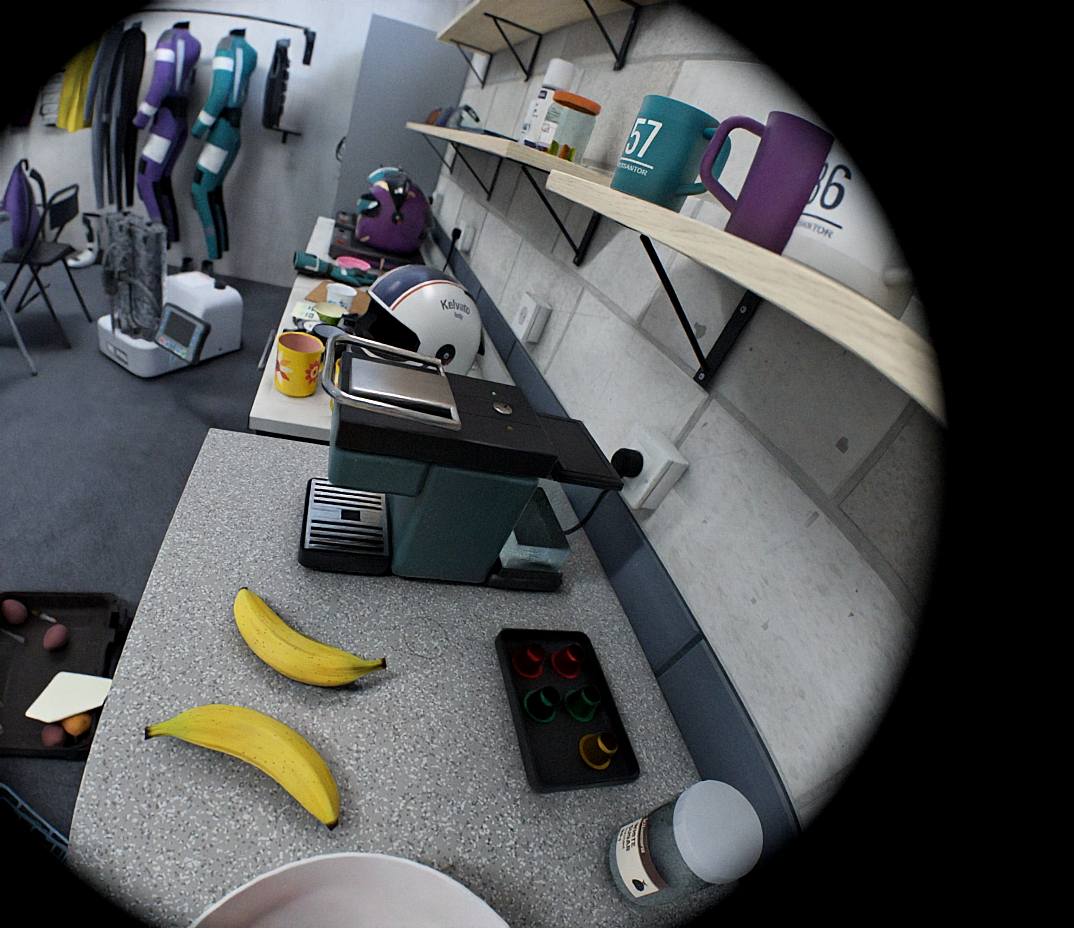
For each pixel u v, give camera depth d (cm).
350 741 40.4
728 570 48.0
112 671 116.4
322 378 40.8
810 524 39.8
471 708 45.9
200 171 269.9
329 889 28.4
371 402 40.0
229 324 253.5
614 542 67.5
